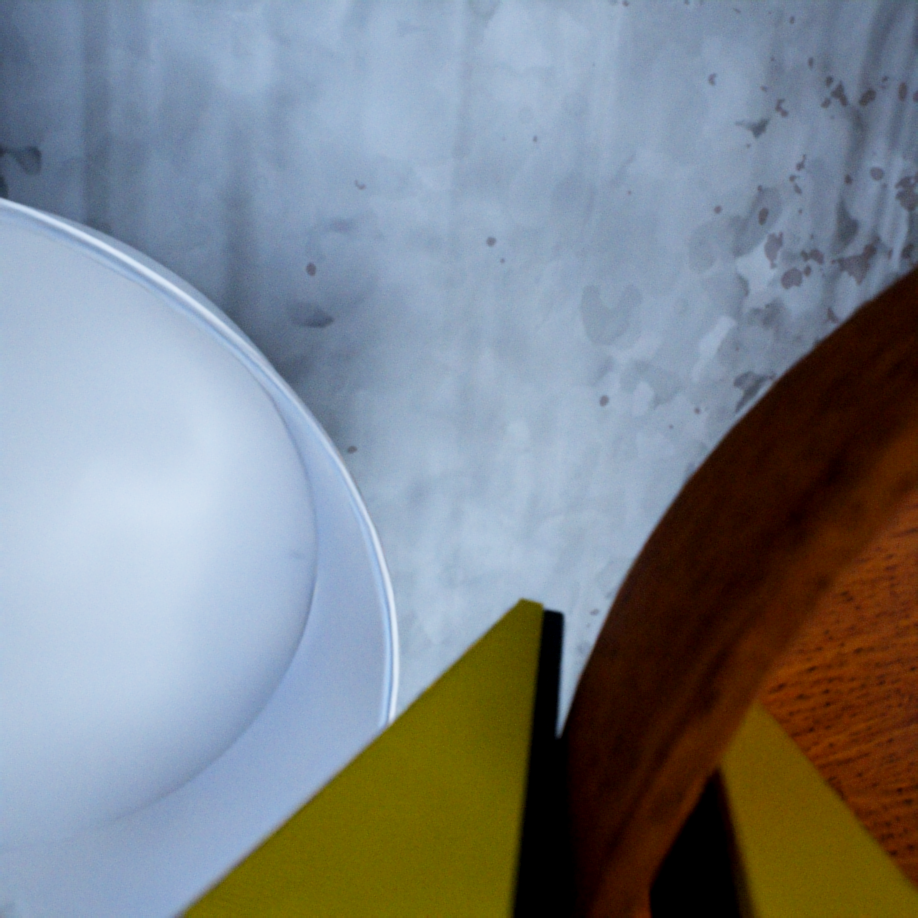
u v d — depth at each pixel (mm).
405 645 254
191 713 231
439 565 249
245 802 213
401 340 224
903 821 97
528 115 217
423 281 221
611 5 215
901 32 247
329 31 194
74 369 194
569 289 236
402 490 237
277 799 203
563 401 246
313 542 226
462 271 223
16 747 217
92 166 186
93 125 184
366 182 208
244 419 210
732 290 254
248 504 218
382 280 217
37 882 214
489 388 237
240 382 206
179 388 203
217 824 214
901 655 92
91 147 185
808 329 269
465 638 260
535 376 240
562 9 211
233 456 212
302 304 212
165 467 208
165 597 218
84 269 187
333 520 197
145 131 188
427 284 221
